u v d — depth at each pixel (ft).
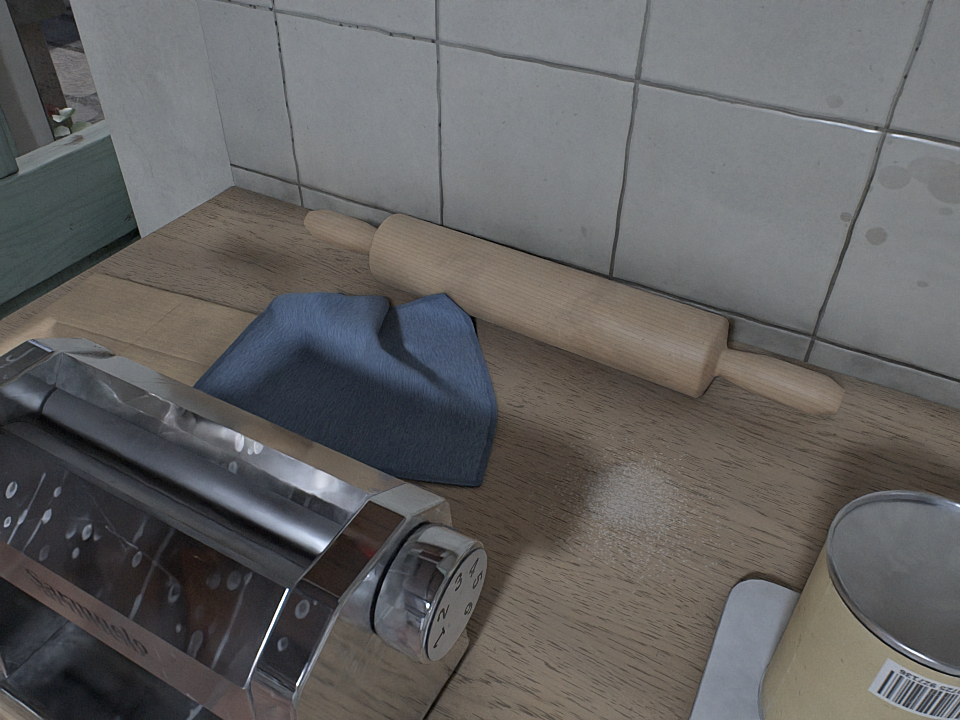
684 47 1.585
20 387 1.053
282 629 0.787
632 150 1.764
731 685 1.188
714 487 1.538
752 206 1.699
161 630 0.833
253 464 0.965
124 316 1.927
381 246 1.939
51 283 2.948
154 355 1.813
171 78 2.421
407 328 1.913
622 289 1.738
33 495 0.930
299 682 0.765
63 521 0.907
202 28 2.195
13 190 2.664
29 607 1.187
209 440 0.992
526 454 1.601
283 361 1.812
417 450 1.594
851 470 1.575
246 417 1.064
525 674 1.237
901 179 1.523
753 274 1.787
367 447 1.606
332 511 0.921
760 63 1.532
